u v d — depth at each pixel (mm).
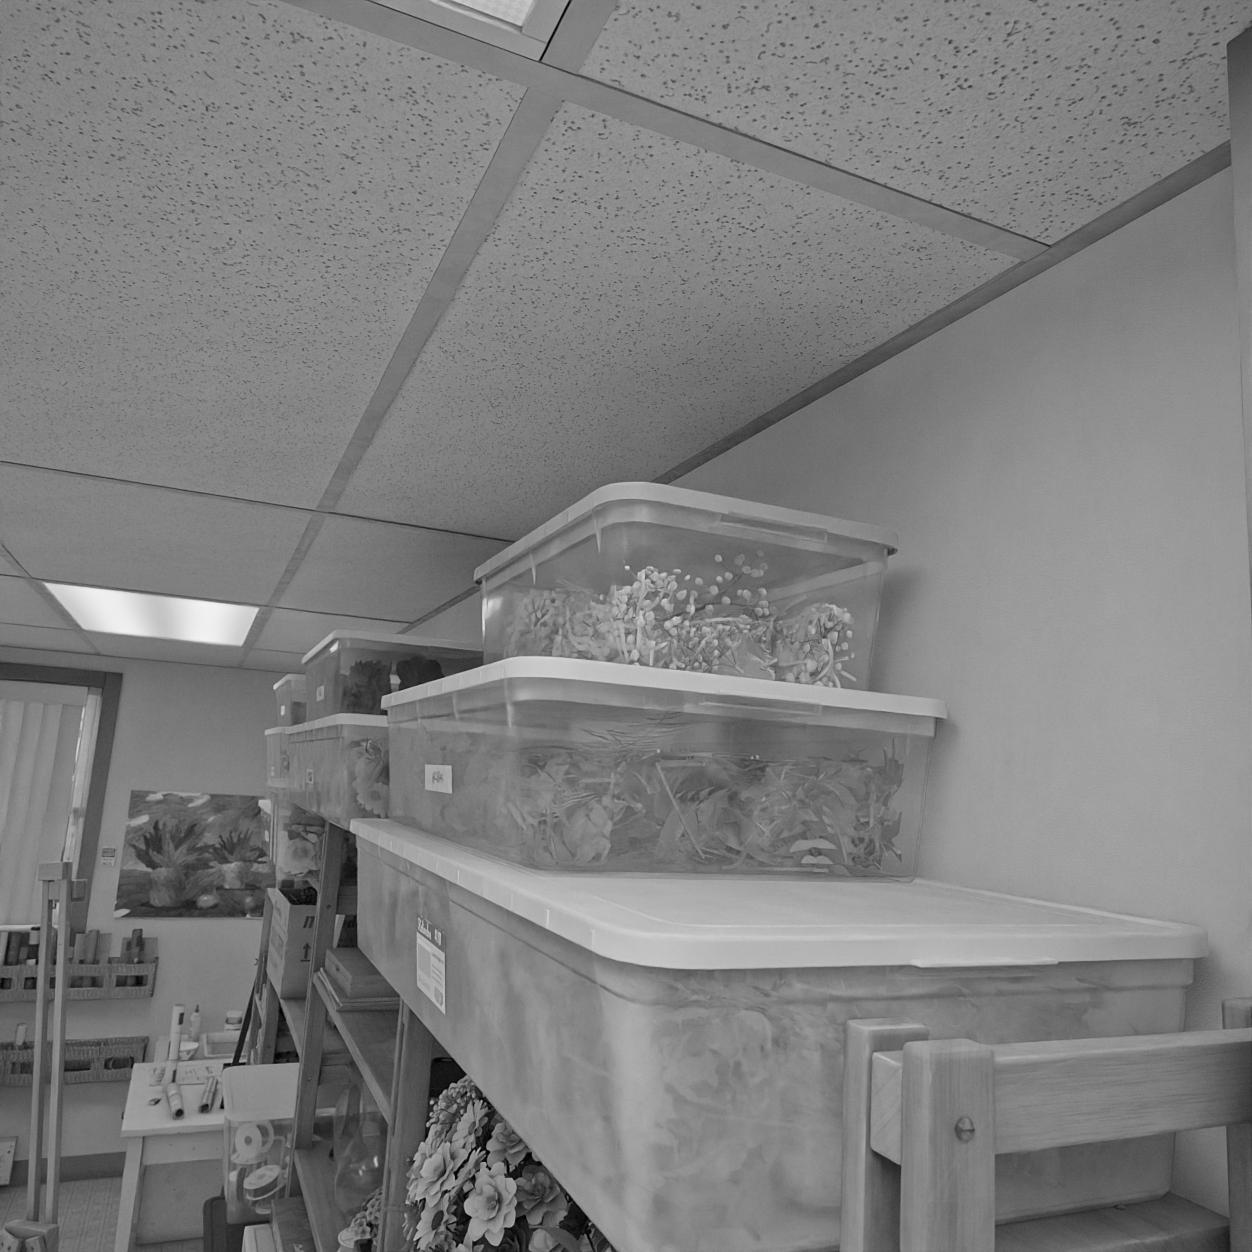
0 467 1564
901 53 574
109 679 4603
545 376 1075
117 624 3456
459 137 675
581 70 604
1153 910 638
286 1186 2026
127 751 4611
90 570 2426
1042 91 597
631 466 1365
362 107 651
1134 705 669
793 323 918
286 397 1178
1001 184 690
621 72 604
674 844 751
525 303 913
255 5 568
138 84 641
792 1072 648
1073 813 704
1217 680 616
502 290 891
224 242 830
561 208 757
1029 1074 435
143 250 850
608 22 565
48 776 4525
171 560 2235
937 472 884
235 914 4693
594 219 768
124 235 827
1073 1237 503
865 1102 425
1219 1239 527
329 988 1867
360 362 1064
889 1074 415
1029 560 771
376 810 1329
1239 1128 526
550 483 1468
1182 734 634
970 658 818
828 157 673
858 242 777
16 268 895
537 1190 936
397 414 1221
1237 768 598
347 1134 2554
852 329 923
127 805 4584
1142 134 630
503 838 779
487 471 1428
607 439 1262
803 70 593
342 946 2596
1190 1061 476
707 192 724
